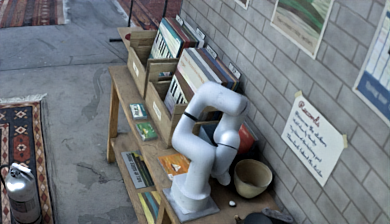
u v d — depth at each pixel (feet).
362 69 3.422
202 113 5.391
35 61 11.202
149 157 5.260
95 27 14.060
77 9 15.350
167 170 5.071
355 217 3.615
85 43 12.799
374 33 3.222
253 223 4.008
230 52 5.821
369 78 3.347
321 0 3.841
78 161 8.106
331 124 3.935
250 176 5.188
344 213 3.777
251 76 5.345
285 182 4.783
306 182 4.387
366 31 3.317
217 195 4.912
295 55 4.406
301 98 4.372
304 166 4.411
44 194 7.073
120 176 8.029
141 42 11.612
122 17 15.343
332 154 3.936
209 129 5.503
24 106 9.227
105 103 10.109
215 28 6.193
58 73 10.879
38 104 9.430
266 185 4.735
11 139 8.110
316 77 4.100
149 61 5.963
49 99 9.732
